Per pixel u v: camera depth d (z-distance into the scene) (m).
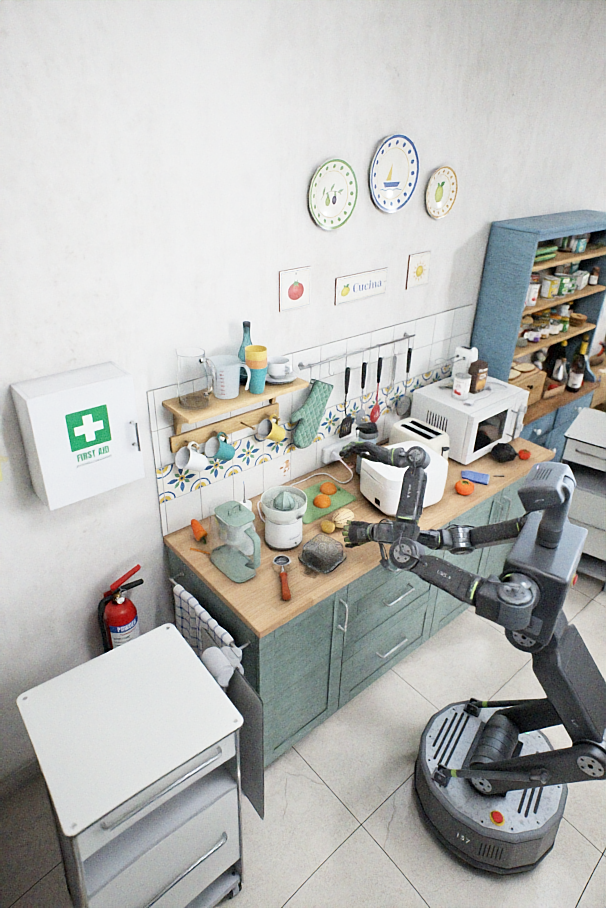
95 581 2.122
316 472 2.684
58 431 1.662
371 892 2.003
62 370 1.743
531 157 2.904
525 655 2.900
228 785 1.677
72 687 1.622
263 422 2.318
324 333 2.413
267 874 2.032
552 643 1.739
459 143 2.517
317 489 2.549
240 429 2.269
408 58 2.158
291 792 2.270
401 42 2.110
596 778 1.740
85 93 1.508
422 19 2.134
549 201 3.168
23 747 2.196
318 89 1.956
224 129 1.791
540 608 1.617
